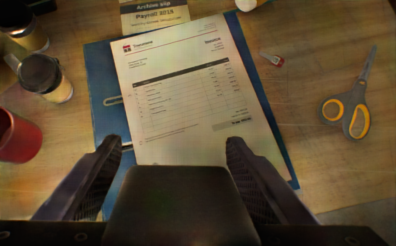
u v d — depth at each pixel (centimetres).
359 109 52.0
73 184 14.1
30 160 51.6
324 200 46.9
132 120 45.0
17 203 49.1
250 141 43.0
